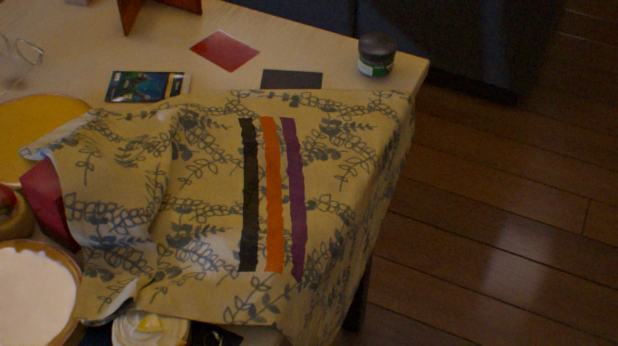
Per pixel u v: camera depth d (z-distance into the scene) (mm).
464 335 1633
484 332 1639
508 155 2026
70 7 1201
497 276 1745
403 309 1677
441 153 2025
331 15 2168
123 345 738
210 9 1206
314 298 870
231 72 1095
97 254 844
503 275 1748
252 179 942
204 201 897
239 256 813
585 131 2100
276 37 1157
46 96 1008
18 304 776
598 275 1753
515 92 2069
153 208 852
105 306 772
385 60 1061
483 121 2120
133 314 763
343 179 942
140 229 822
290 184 936
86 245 836
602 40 2402
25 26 1163
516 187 1944
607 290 1725
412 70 1108
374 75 1082
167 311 762
